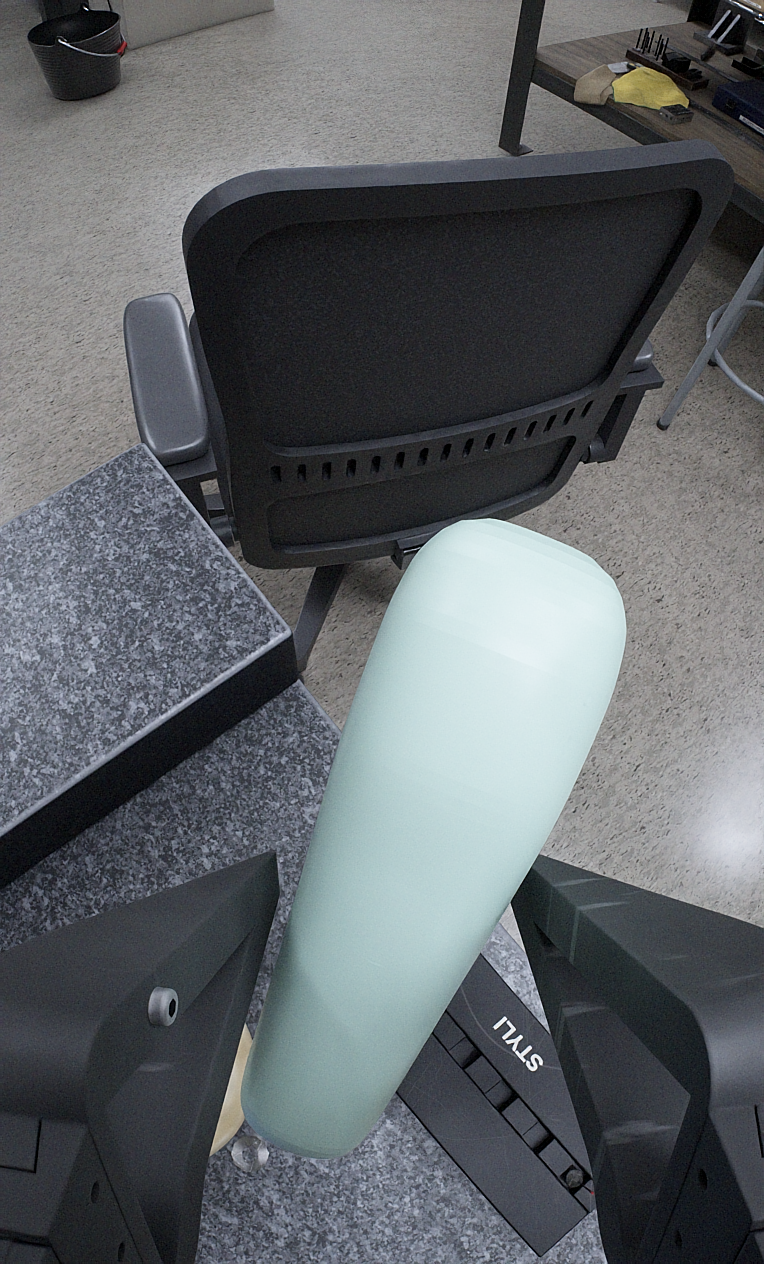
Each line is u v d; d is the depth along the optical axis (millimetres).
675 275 598
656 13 2862
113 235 1765
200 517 327
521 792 101
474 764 100
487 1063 258
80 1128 59
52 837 289
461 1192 250
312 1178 250
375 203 421
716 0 1941
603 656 104
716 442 1531
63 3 2650
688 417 1559
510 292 548
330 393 619
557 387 718
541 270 534
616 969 84
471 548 107
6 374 1520
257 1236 237
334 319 532
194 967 91
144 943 86
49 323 1600
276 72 2258
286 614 1282
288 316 521
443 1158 256
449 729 100
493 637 100
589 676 102
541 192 441
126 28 2278
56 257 1719
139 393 726
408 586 110
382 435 697
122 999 70
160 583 310
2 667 288
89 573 310
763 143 1591
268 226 426
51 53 1958
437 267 501
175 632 300
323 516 829
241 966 113
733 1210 52
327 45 2391
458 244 483
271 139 2018
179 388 729
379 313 535
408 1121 262
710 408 1578
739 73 1817
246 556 879
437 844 102
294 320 526
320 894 112
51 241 1752
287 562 905
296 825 316
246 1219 240
